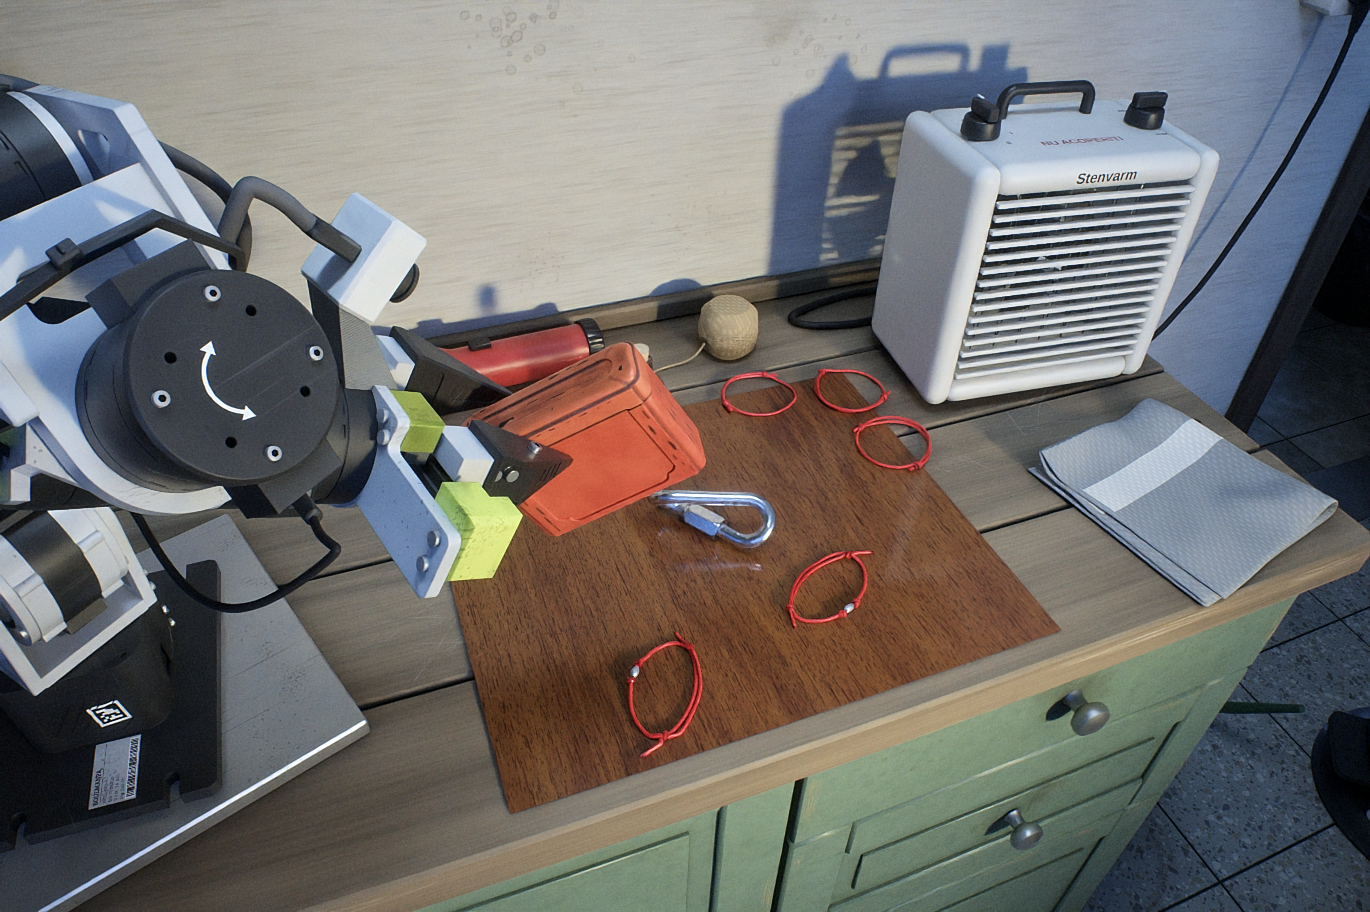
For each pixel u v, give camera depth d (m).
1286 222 1.193
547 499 0.438
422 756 0.540
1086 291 0.757
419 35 0.682
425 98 0.712
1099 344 0.797
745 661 0.597
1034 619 0.629
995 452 0.766
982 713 0.675
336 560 0.656
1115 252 0.780
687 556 0.666
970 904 0.974
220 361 0.237
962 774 0.733
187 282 0.232
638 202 0.835
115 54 0.615
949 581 0.654
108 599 0.509
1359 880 1.311
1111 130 0.725
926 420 0.796
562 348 0.799
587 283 0.868
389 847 0.497
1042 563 0.671
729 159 0.842
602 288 0.877
